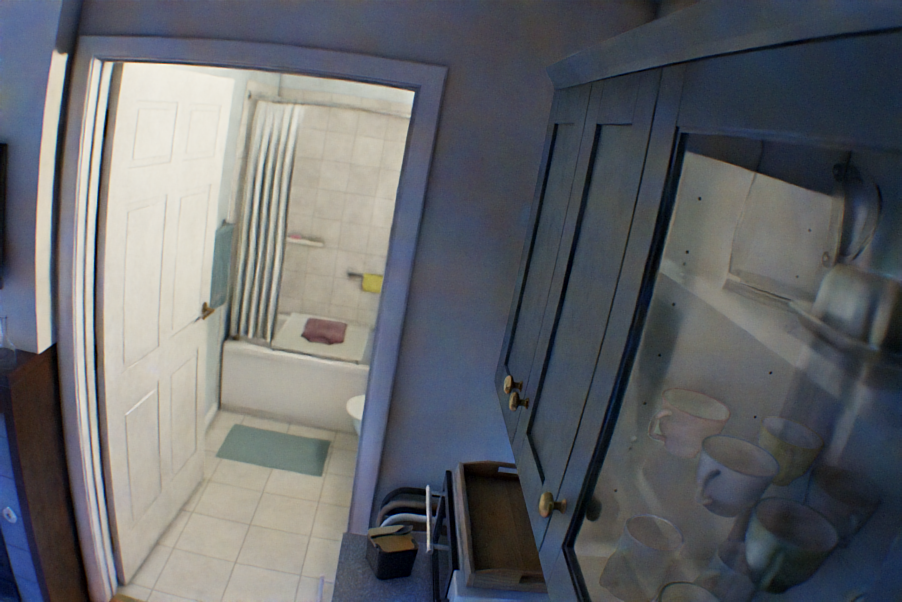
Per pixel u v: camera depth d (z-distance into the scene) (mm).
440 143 1591
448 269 1693
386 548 1367
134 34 1461
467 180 1622
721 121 485
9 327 1580
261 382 3770
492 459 1872
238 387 3777
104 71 1535
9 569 1680
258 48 1482
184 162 2218
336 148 4078
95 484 1937
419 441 1847
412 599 1331
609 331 710
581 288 877
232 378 3758
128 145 1765
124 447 2112
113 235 1802
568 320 919
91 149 1598
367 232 4257
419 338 1750
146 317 2160
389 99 3995
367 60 1505
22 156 1431
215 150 2491
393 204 4204
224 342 3717
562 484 781
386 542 1388
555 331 978
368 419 1809
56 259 1644
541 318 1057
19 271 1530
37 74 1364
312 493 3192
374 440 1826
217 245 3032
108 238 1774
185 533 2629
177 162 2156
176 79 1968
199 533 2657
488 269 1696
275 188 3419
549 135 1210
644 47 663
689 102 555
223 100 2436
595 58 862
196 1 1445
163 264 2227
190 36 1475
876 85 277
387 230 4257
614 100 804
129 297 1997
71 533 1891
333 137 4054
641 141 683
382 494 1901
